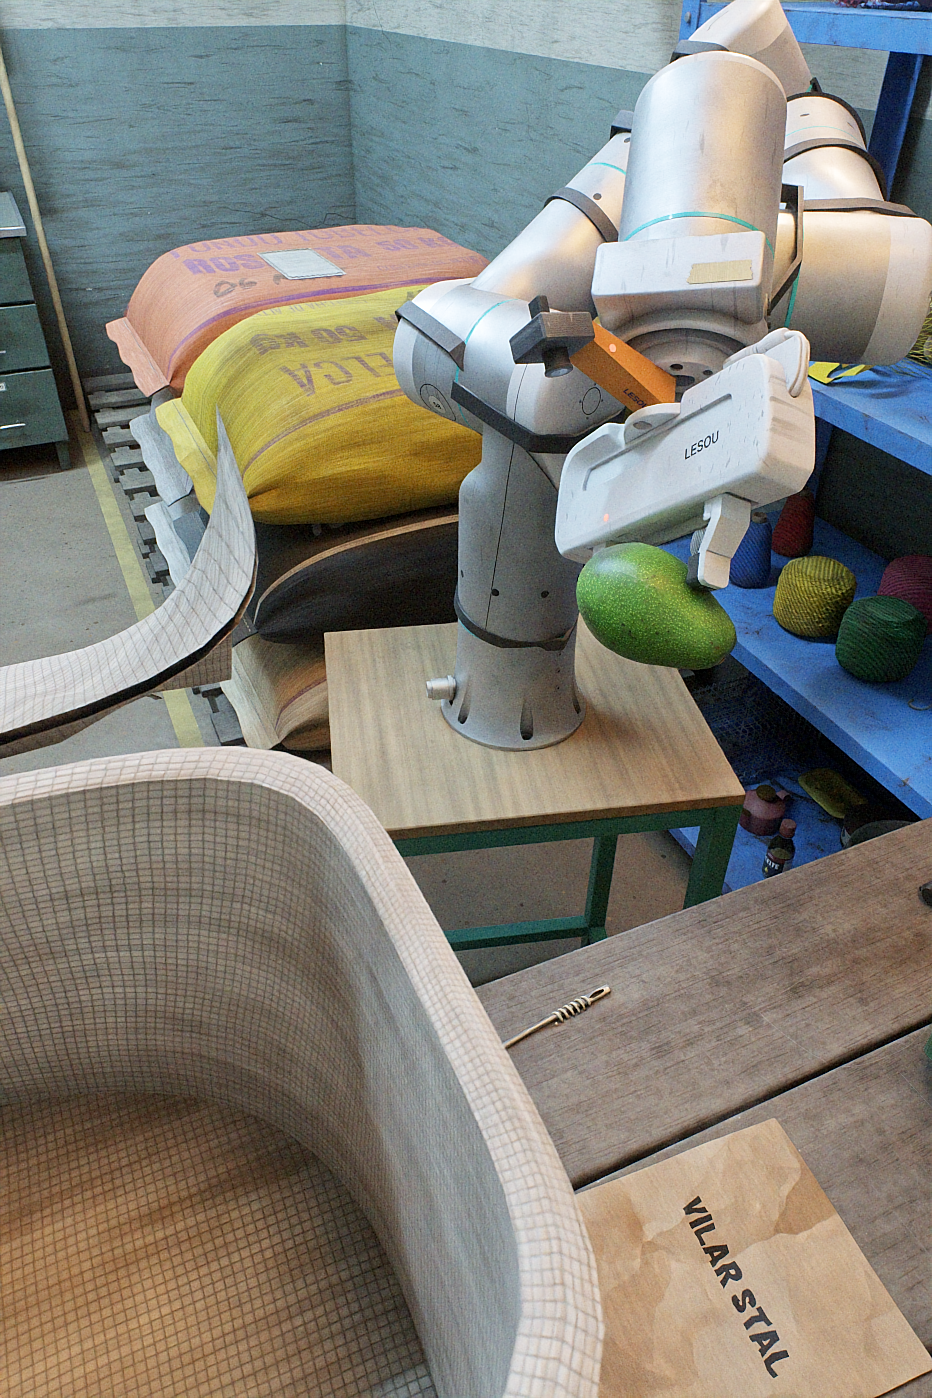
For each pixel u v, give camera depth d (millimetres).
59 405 3107
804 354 504
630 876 1834
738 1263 493
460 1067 153
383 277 2025
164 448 2285
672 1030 603
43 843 217
